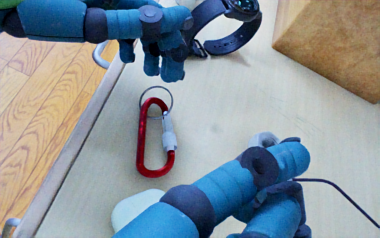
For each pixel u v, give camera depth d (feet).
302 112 1.509
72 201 0.951
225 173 0.535
